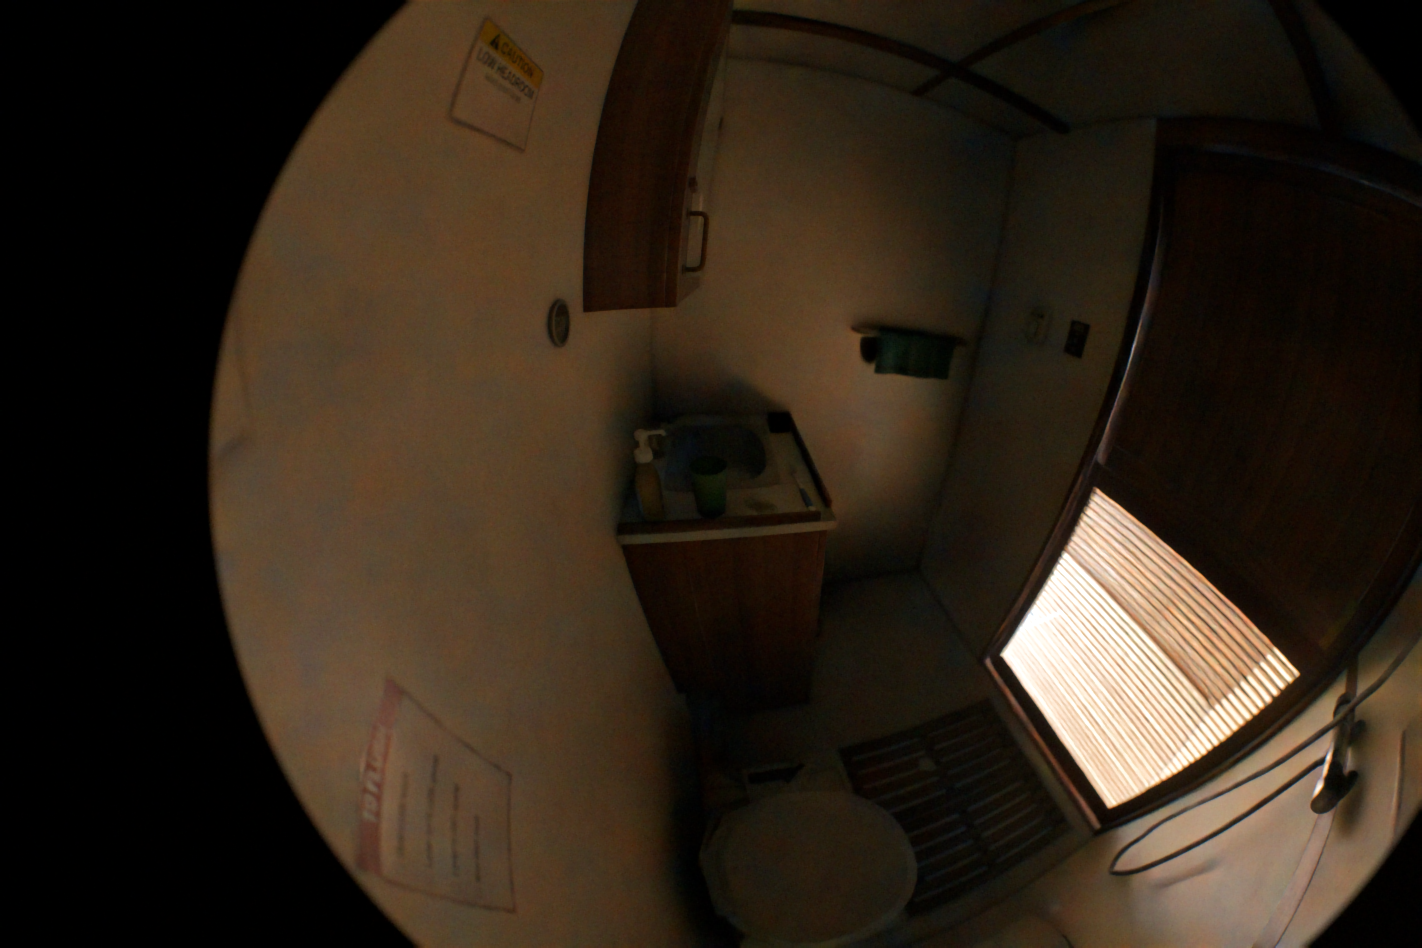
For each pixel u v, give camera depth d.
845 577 1.690
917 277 1.105
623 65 0.229
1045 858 0.632
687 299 0.912
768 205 0.852
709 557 0.692
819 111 0.734
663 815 0.414
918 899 0.593
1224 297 0.506
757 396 1.135
